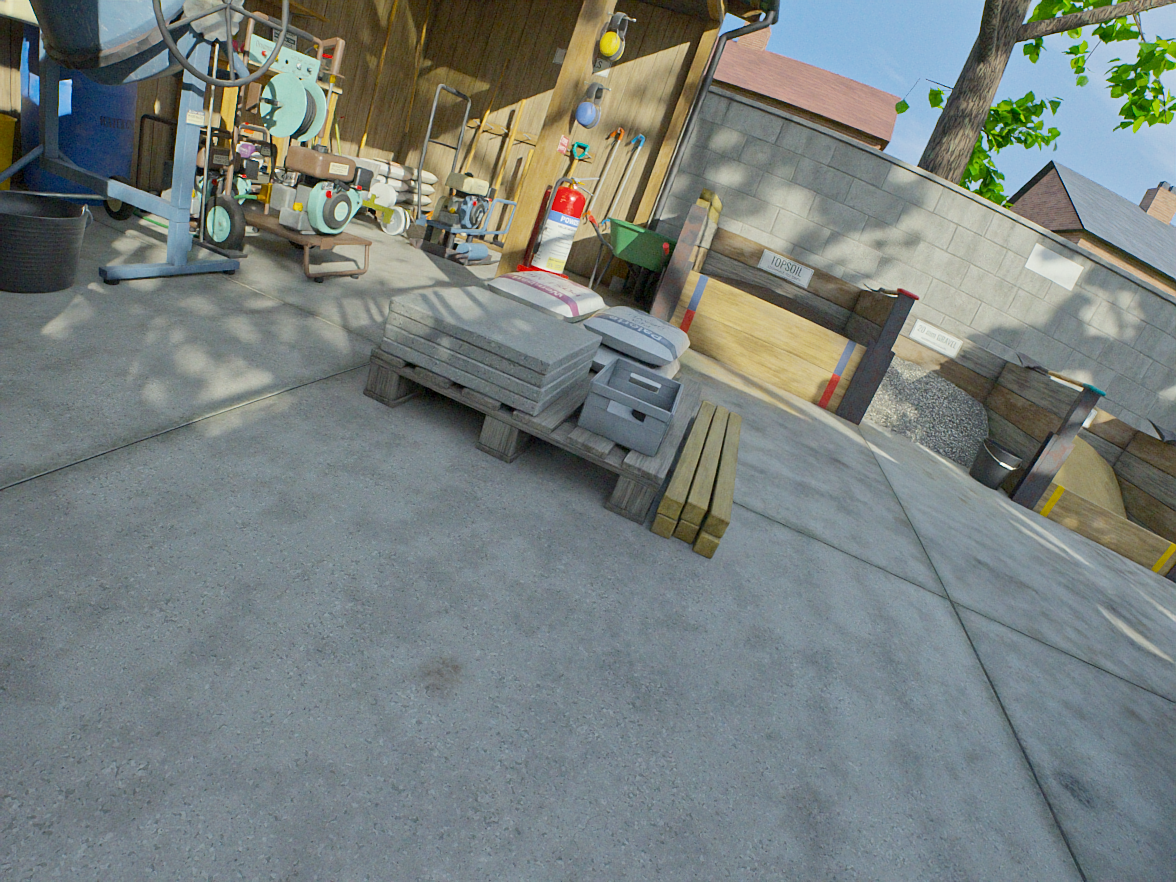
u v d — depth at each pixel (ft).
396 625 2.605
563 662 2.786
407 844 1.710
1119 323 11.873
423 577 2.979
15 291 3.952
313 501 3.180
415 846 1.714
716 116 13.149
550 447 4.981
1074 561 8.018
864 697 3.265
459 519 3.574
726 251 13.913
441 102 14.691
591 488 4.568
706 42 12.157
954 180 14.197
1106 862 2.493
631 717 2.597
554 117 6.908
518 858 1.800
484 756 2.143
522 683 2.570
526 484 4.268
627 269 14.674
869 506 6.592
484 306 4.988
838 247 13.434
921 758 2.894
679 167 13.854
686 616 3.474
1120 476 12.309
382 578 2.852
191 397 3.630
